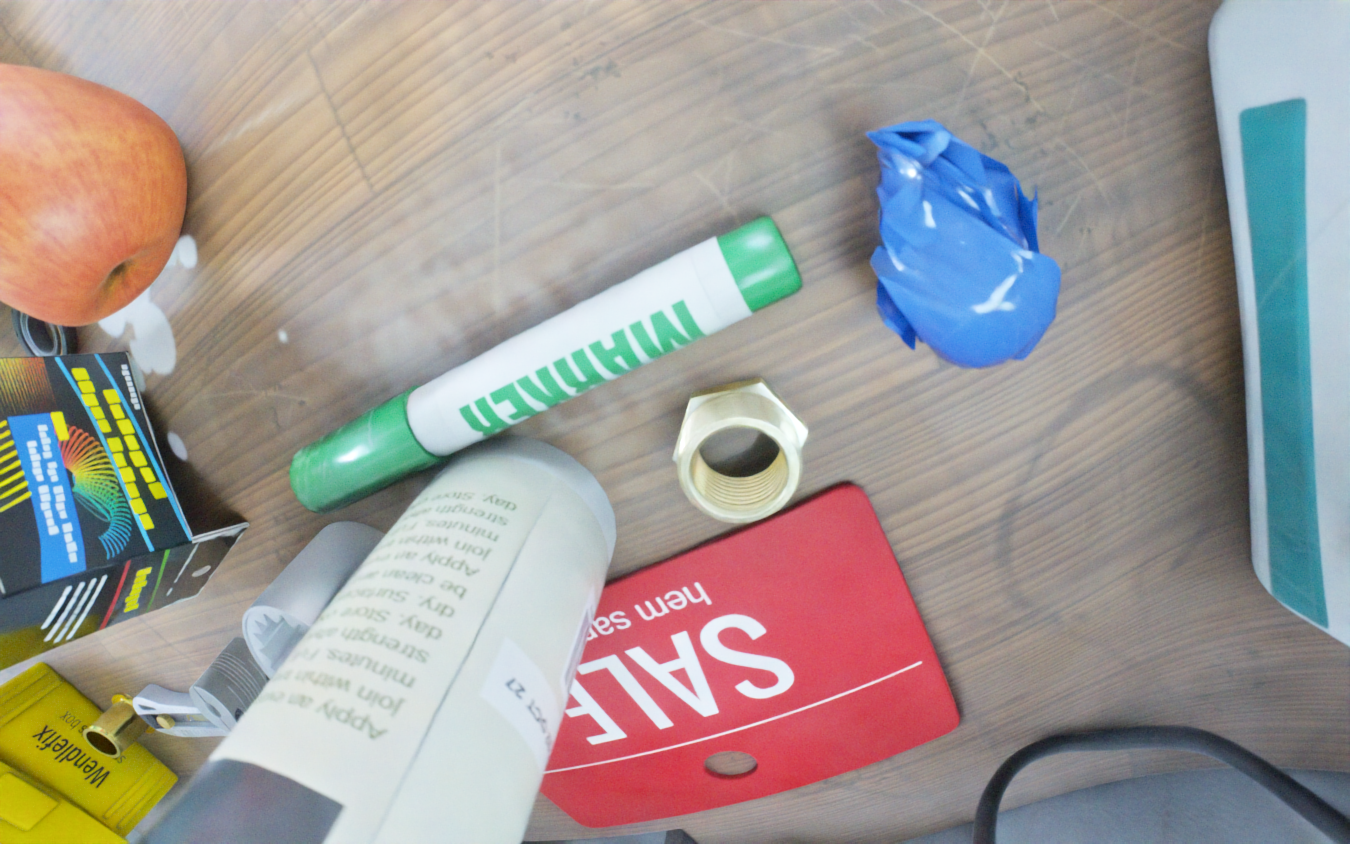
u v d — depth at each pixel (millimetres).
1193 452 133
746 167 132
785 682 170
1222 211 113
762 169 132
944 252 107
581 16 126
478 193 142
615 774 196
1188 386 128
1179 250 118
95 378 157
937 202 105
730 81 127
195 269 160
